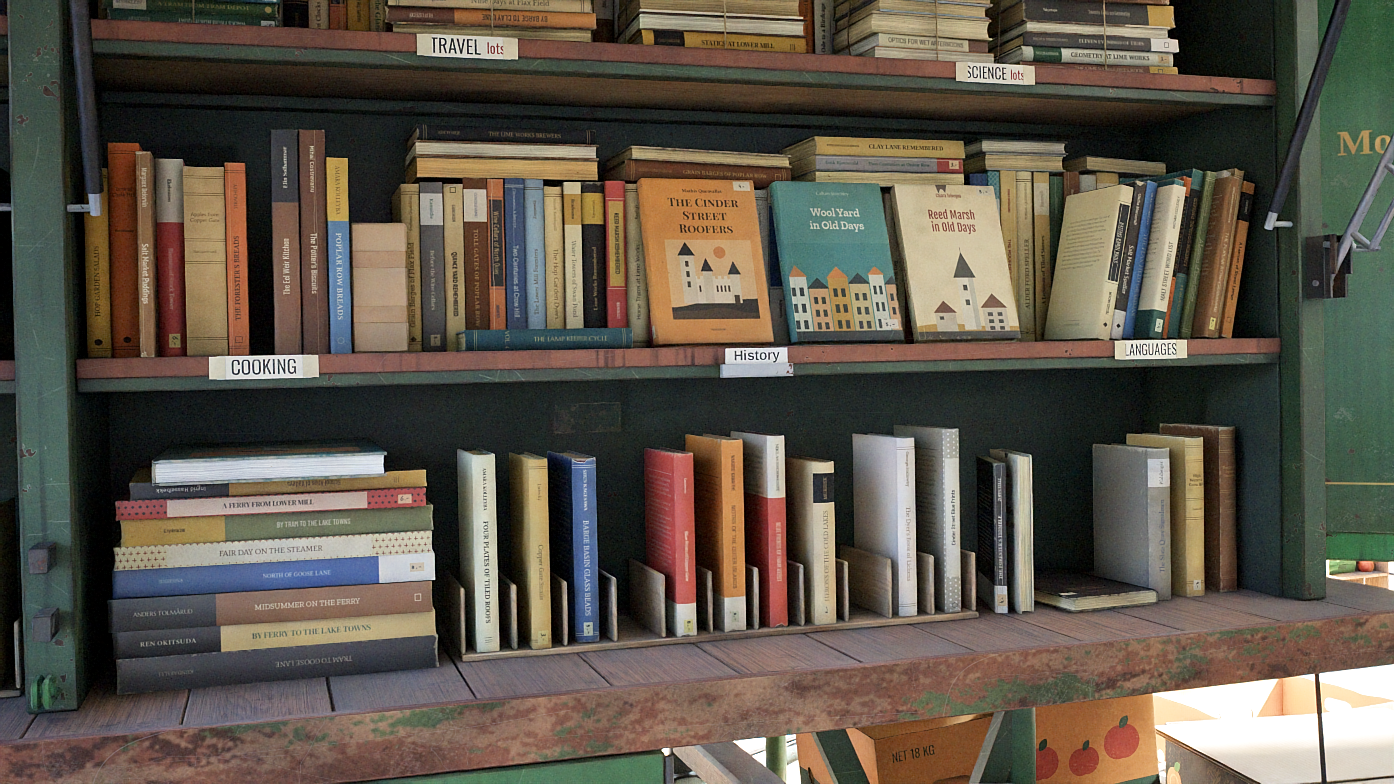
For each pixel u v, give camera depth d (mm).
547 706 1314
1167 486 1796
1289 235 1774
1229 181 1778
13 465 1605
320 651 1454
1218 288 1774
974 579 1713
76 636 1321
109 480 1625
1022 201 1896
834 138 1765
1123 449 1848
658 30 1568
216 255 1431
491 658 1524
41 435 1309
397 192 1635
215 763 1222
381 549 1469
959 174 1815
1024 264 1898
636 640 1578
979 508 1850
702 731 1362
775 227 1700
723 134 1870
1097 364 1709
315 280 1462
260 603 1429
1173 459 1841
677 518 1589
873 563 1716
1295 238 1763
